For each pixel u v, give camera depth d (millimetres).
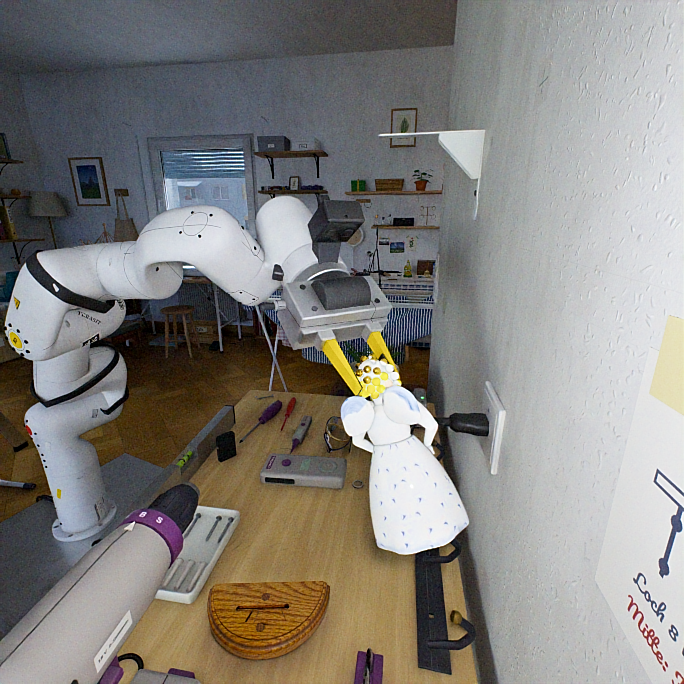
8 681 195
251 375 3210
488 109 623
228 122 3780
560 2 335
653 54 201
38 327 525
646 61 206
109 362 776
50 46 3333
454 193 1016
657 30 198
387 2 2653
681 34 180
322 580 517
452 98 1194
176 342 3819
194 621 465
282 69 3561
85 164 4131
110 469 1057
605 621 218
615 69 237
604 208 241
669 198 182
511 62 492
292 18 2859
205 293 3843
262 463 767
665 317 181
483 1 725
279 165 3824
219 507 649
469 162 653
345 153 3691
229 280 447
